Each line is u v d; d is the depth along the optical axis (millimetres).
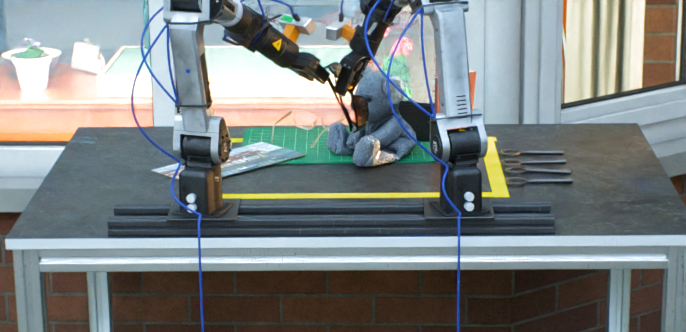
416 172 3548
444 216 3140
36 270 3187
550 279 4180
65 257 3190
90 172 3577
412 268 3173
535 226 3154
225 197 3394
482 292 4116
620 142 3755
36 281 3193
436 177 3511
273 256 3183
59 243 3161
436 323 4144
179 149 3155
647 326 4425
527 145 3740
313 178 3515
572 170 3531
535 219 3144
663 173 3520
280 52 3349
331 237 3149
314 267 3176
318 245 3153
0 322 4198
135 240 3156
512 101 4039
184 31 3041
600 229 3172
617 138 3787
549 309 4201
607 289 4006
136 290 4157
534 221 3145
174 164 3616
